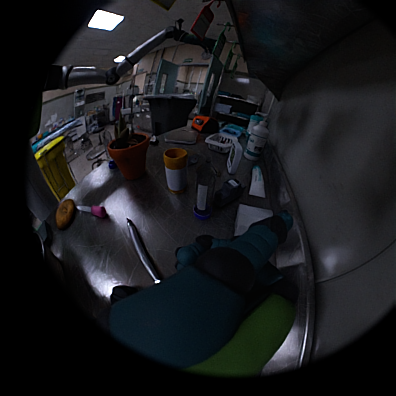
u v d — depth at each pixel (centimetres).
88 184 10.0
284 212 6.9
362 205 5.4
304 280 6.3
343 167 9.4
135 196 16.0
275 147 42.4
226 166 35.5
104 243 5.6
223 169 33.6
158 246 11.0
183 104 161.9
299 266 8.5
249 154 43.5
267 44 18.0
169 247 11.6
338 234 7.0
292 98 33.0
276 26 8.5
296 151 23.9
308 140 19.4
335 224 8.0
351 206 6.8
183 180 20.4
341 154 10.0
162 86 210.7
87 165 72.2
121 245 7.6
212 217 18.9
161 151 32.7
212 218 18.7
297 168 21.6
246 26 11.0
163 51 145.9
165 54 156.1
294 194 19.7
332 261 5.6
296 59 20.8
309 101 20.3
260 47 20.9
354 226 5.4
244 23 9.8
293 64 25.0
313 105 18.4
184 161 18.2
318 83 15.7
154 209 15.9
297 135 25.0
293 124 28.9
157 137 41.5
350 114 8.1
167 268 8.8
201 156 36.8
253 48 22.6
